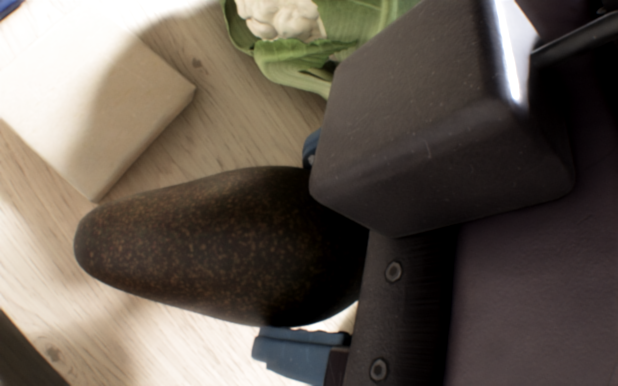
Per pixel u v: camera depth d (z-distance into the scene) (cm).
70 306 18.5
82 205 19.6
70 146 17.3
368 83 5.5
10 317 17.1
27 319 17.4
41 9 19.4
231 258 10.5
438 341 5.0
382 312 6.2
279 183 11.8
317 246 10.7
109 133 18.3
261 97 25.3
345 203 5.6
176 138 22.5
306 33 16.7
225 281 10.6
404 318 5.7
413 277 5.9
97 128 18.0
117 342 19.4
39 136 16.7
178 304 11.6
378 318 6.2
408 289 5.9
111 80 18.6
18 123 16.2
